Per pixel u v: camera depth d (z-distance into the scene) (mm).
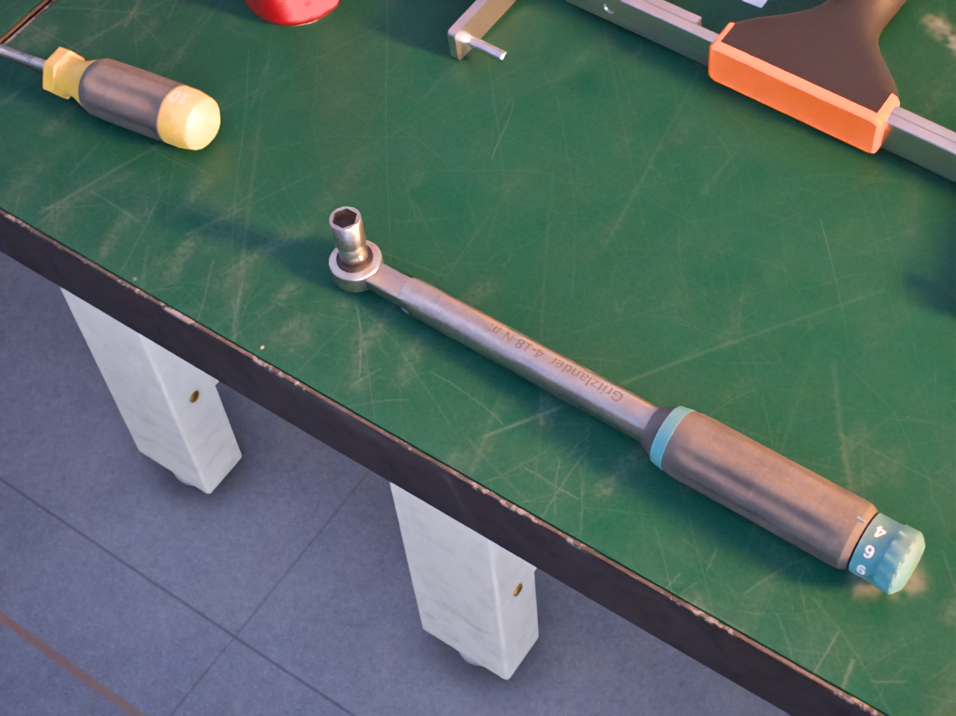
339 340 684
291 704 1429
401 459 662
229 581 1506
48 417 1632
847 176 720
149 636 1477
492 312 688
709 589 604
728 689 1410
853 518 582
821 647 586
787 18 743
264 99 773
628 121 749
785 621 594
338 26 800
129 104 741
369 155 747
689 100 754
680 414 619
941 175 711
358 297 697
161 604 1496
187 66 790
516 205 723
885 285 683
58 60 764
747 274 691
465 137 749
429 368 673
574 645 1445
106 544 1539
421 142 749
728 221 709
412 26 797
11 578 1523
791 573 605
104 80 749
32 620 1495
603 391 635
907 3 784
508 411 657
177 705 1435
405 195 731
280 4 782
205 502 1560
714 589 603
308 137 756
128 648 1471
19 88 790
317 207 730
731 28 743
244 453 1591
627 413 629
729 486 603
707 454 607
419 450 649
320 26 801
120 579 1515
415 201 728
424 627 1429
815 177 721
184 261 716
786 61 728
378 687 1433
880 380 654
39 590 1513
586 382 639
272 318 694
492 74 773
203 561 1521
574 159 737
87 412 1632
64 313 1711
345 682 1438
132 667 1460
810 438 640
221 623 1481
